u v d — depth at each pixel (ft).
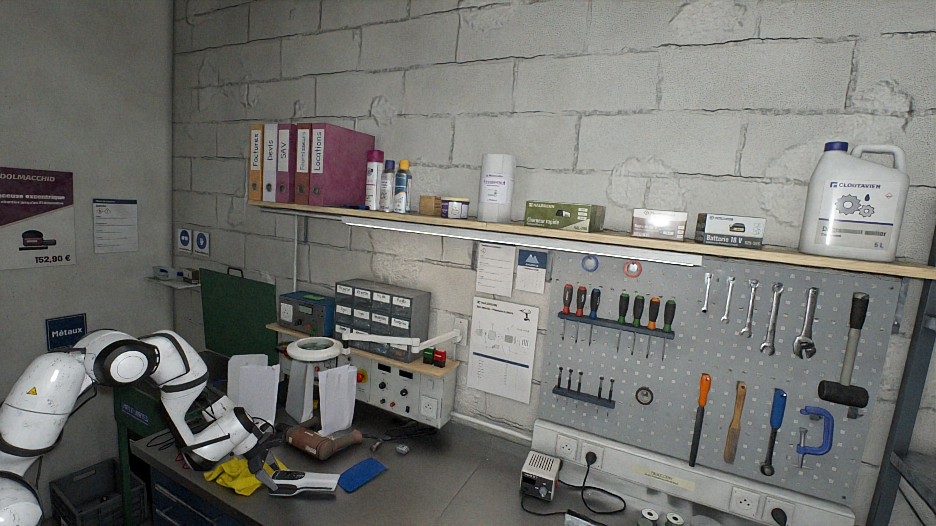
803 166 3.809
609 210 4.605
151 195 7.866
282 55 6.579
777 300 3.849
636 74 4.371
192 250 8.038
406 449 5.159
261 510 4.021
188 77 7.687
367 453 5.101
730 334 4.129
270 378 5.204
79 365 2.760
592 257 4.582
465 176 5.340
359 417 5.926
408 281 5.855
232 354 7.415
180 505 4.753
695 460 4.240
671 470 4.361
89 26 6.650
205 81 7.473
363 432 5.554
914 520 3.628
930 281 3.379
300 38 6.384
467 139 5.286
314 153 5.176
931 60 3.352
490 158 4.400
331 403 5.321
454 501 4.393
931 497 2.981
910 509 3.636
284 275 6.947
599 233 3.992
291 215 6.762
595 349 4.732
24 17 5.929
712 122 4.104
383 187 5.177
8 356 6.262
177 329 8.492
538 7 4.761
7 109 5.913
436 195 5.548
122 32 7.077
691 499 4.294
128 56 7.212
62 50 6.386
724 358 4.169
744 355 4.089
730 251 3.366
